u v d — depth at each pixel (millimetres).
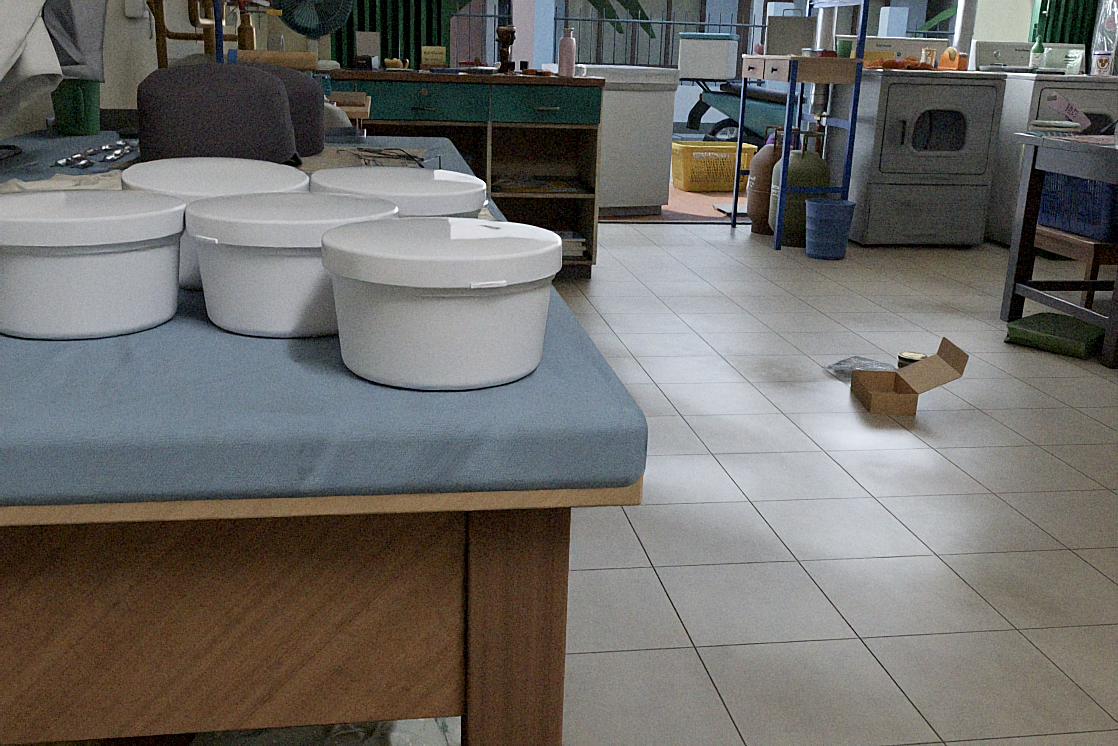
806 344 3841
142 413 476
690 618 1961
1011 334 3919
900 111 5605
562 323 655
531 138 5005
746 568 2158
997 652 1882
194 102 1193
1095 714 1712
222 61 1914
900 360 3565
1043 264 5515
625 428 501
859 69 5458
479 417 492
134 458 469
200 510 483
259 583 529
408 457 488
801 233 5728
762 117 9465
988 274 5210
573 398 516
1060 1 6390
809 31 5772
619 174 6496
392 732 1103
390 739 1097
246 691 545
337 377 536
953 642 1910
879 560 2211
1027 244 4171
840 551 2246
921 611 2013
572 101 4509
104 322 584
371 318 510
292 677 547
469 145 4971
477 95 4443
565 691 1726
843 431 2964
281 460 479
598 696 1716
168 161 743
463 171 1414
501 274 499
